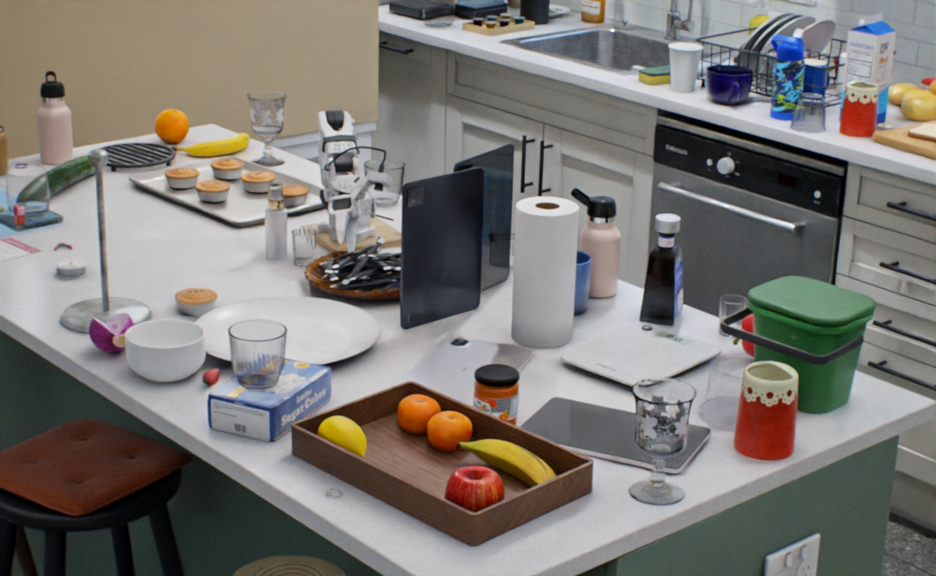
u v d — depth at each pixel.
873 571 2.584
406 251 2.730
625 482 2.282
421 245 2.748
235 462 2.310
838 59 4.346
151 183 3.503
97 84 4.147
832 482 2.434
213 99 4.377
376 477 2.209
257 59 4.430
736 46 4.894
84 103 4.139
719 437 2.424
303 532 2.719
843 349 2.431
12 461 2.791
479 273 2.857
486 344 2.709
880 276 3.971
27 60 4.009
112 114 4.198
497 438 2.361
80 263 2.982
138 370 2.536
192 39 4.285
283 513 2.754
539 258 2.667
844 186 4.001
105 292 2.771
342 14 4.565
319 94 4.592
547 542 2.121
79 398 3.240
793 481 2.367
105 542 3.289
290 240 3.190
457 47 4.892
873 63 4.032
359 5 4.593
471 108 4.964
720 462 2.348
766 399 2.323
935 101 4.168
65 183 3.421
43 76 4.048
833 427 2.466
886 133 3.960
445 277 2.806
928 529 4.097
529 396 2.541
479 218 2.820
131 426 3.099
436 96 5.075
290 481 2.259
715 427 2.455
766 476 2.318
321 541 2.683
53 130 3.582
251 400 2.372
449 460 2.323
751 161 4.174
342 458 2.252
